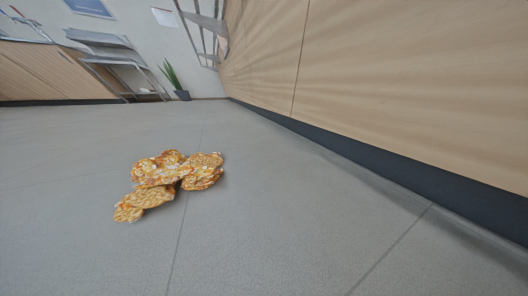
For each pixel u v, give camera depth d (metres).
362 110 0.231
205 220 0.192
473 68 0.122
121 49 1.721
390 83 0.181
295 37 0.311
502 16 0.103
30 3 1.274
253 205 0.217
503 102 0.115
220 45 1.147
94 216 0.197
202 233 0.174
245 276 0.134
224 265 0.142
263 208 0.211
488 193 0.168
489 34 0.109
